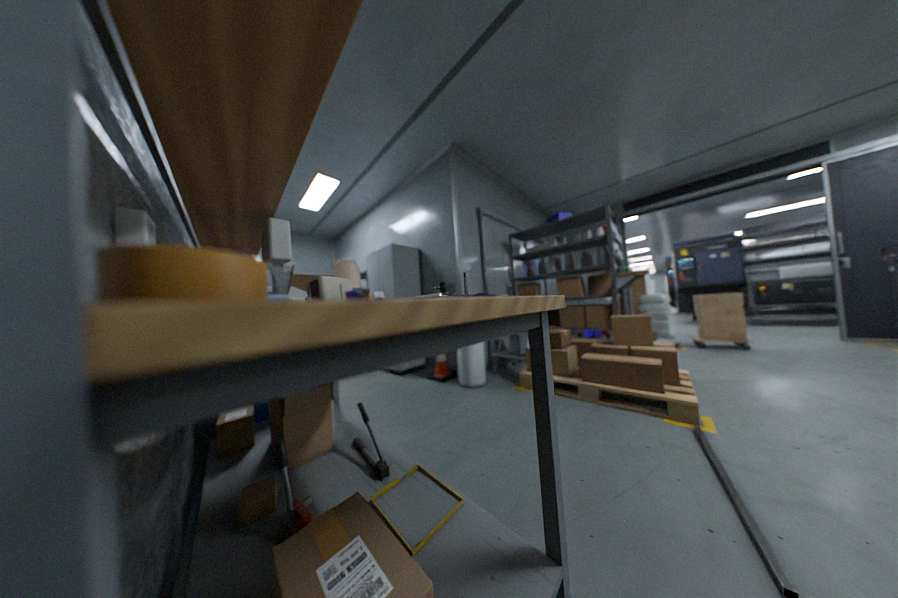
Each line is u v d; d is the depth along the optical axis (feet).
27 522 0.272
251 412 3.770
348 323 0.586
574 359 6.791
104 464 0.409
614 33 5.475
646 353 5.624
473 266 9.261
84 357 0.310
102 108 1.255
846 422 4.180
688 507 2.755
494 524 2.066
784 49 6.131
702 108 7.923
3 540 0.262
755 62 6.430
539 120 7.939
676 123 8.541
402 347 0.831
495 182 11.058
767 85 7.197
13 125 0.282
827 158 9.788
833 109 8.402
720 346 10.362
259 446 3.638
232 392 0.501
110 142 1.329
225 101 1.251
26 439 0.275
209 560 1.928
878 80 7.303
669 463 3.486
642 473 3.329
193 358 0.390
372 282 10.645
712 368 7.548
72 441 0.296
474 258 9.351
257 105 1.287
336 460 3.146
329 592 1.151
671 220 19.999
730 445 3.788
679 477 3.209
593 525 2.619
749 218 21.042
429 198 9.806
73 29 0.317
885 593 1.883
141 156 1.826
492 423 5.039
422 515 2.208
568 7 4.927
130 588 1.340
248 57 1.051
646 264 48.310
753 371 7.020
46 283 0.291
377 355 0.757
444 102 6.985
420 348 0.891
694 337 10.840
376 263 10.302
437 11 4.838
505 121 7.877
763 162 11.134
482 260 9.765
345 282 1.553
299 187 10.947
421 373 9.435
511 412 5.486
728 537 2.391
